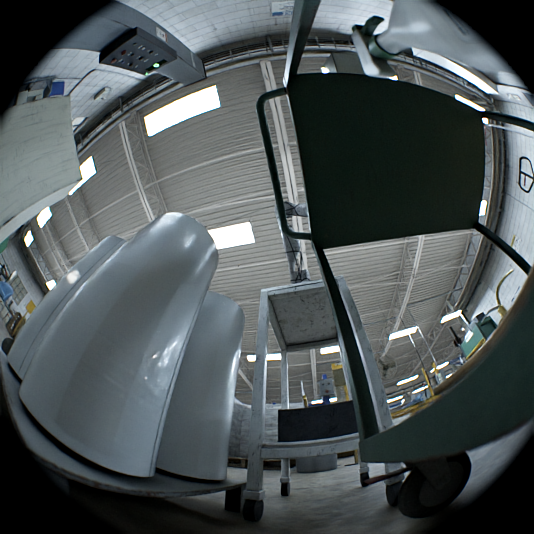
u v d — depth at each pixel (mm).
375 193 576
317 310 796
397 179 540
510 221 2613
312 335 896
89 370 122
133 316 208
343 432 332
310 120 459
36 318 172
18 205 402
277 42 1844
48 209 3212
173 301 284
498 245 449
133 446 108
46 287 5679
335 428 347
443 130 398
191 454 220
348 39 1514
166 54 598
